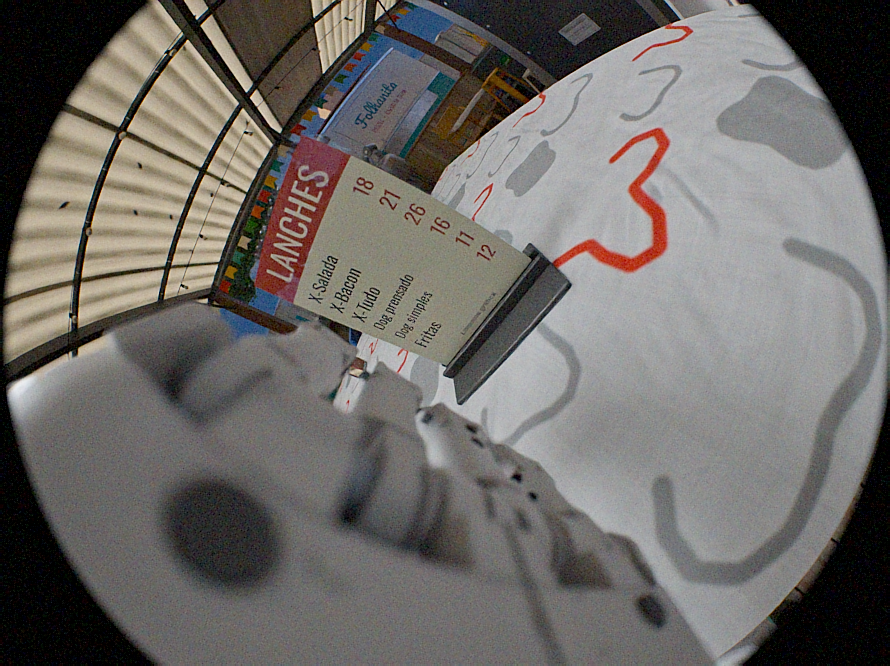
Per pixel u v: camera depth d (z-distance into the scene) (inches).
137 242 47.18
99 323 34.69
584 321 4.93
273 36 46.85
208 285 108.13
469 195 15.54
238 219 108.06
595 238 5.36
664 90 3.98
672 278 3.45
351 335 52.73
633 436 3.22
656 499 2.48
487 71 101.29
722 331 2.49
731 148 2.43
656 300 3.64
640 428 3.18
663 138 4.01
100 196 23.90
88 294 29.96
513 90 86.47
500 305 6.89
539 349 5.78
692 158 3.29
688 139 3.37
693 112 3.19
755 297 2.10
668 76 3.81
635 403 3.41
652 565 1.99
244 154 86.00
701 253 3.02
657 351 3.37
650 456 2.86
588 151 6.49
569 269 5.82
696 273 3.06
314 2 45.96
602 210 5.39
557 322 5.60
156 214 50.62
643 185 4.41
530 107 12.59
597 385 4.16
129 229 40.57
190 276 88.03
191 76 30.76
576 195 6.43
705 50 2.37
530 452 4.82
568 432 4.28
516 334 6.44
